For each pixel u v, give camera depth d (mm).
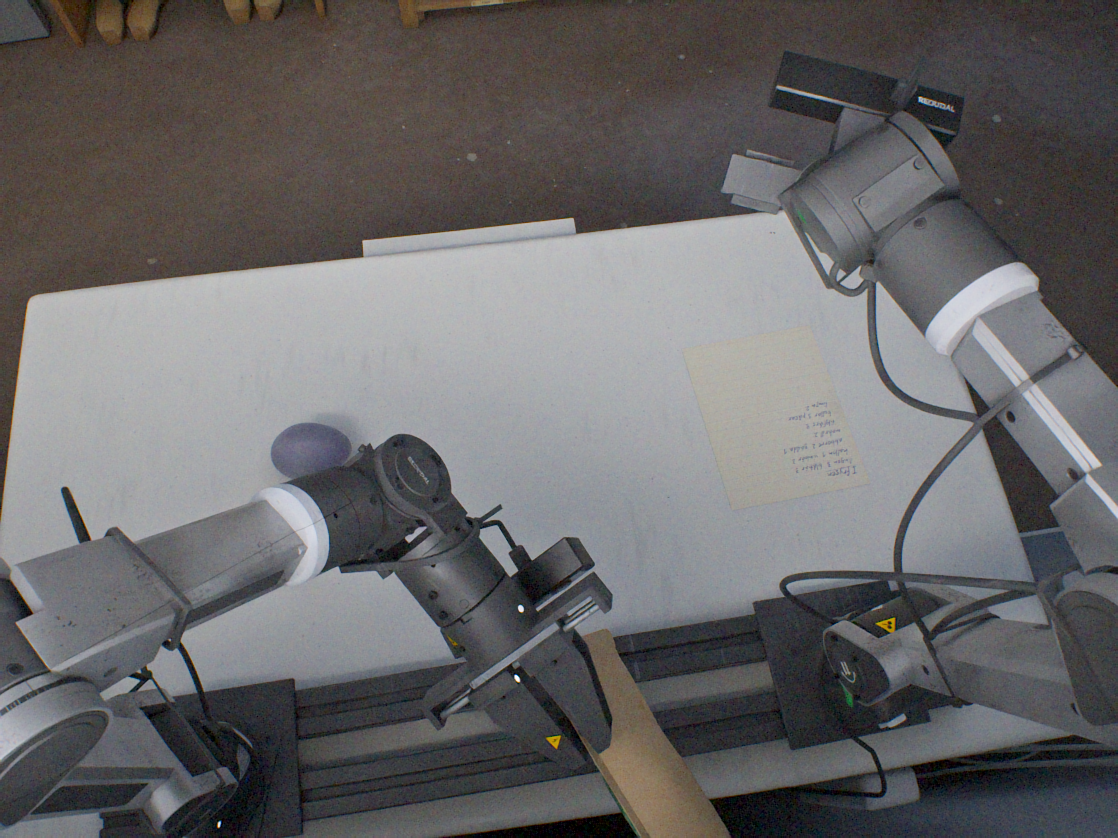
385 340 917
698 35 2256
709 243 965
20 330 1906
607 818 1491
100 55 2254
